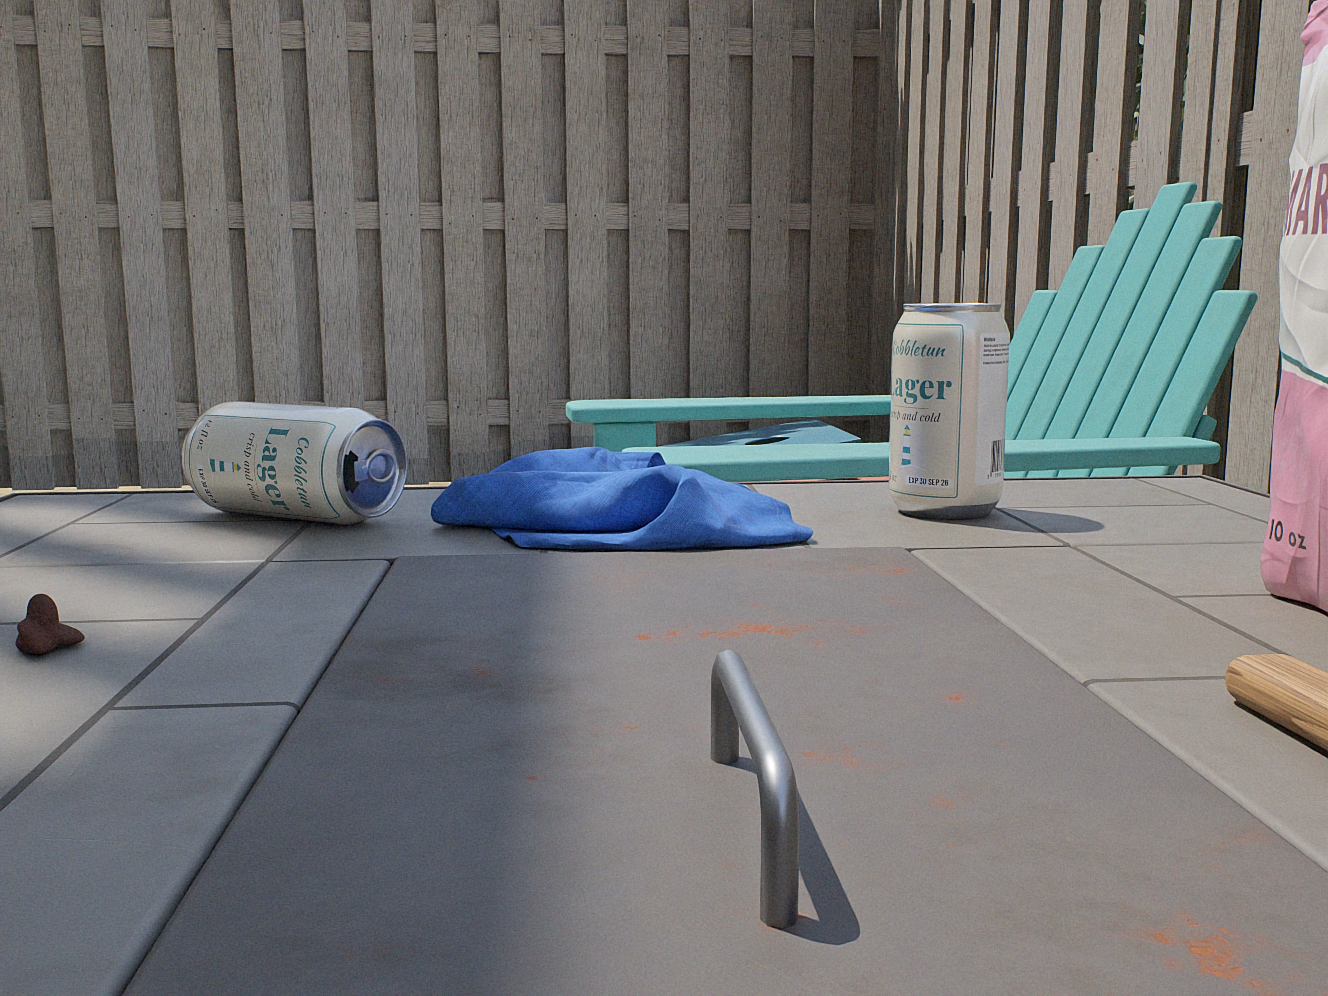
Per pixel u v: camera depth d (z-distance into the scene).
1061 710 0.388
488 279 4.521
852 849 0.293
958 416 0.699
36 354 4.387
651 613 0.505
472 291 4.467
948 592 0.538
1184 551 0.630
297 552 0.633
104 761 0.355
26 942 0.257
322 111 4.324
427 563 0.598
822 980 0.238
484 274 4.517
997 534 0.674
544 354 4.525
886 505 0.765
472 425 4.548
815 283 4.558
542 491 0.676
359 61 4.361
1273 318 2.095
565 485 0.683
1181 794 0.324
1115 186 2.682
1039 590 0.550
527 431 4.568
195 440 0.713
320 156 4.349
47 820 0.316
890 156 4.484
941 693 0.405
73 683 0.425
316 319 4.497
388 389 4.502
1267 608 0.519
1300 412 0.504
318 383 4.536
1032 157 3.152
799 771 0.340
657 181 4.453
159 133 4.350
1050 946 0.250
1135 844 0.295
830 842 0.296
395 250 4.422
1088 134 2.974
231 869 0.284
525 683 0.416
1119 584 0.561
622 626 0.486
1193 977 0.239
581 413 1.979
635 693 0.405
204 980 0.239
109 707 0.400
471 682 0.417
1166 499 0.783
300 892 0.273
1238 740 0.368
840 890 0.273
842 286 4.568
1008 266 3.347
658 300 4.524
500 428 4.616
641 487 0.653
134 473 4.540
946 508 0.711
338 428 0.679
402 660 0.442
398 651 0.453
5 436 4.482
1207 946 0.250
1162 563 0.603
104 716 0.392
